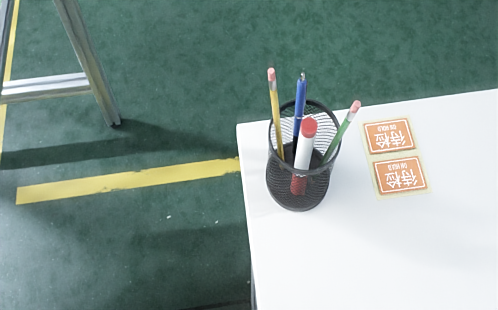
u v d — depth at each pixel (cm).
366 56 168.4
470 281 54.9
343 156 61.7
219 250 139.2
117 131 156.0
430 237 57.1
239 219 143.2
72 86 136.8
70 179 148.9
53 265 137.5
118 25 174.6
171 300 133.3
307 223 57.9
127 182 148.3
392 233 57.3
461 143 62.4
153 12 177.2
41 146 153.8
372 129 63.1
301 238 57.1
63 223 142.8
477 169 60.9
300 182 55.6
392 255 56.2
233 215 143.7
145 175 149.3
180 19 175.8
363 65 166.8
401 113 64.4
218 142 154.2
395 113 64.4
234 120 157.7
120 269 137.0
